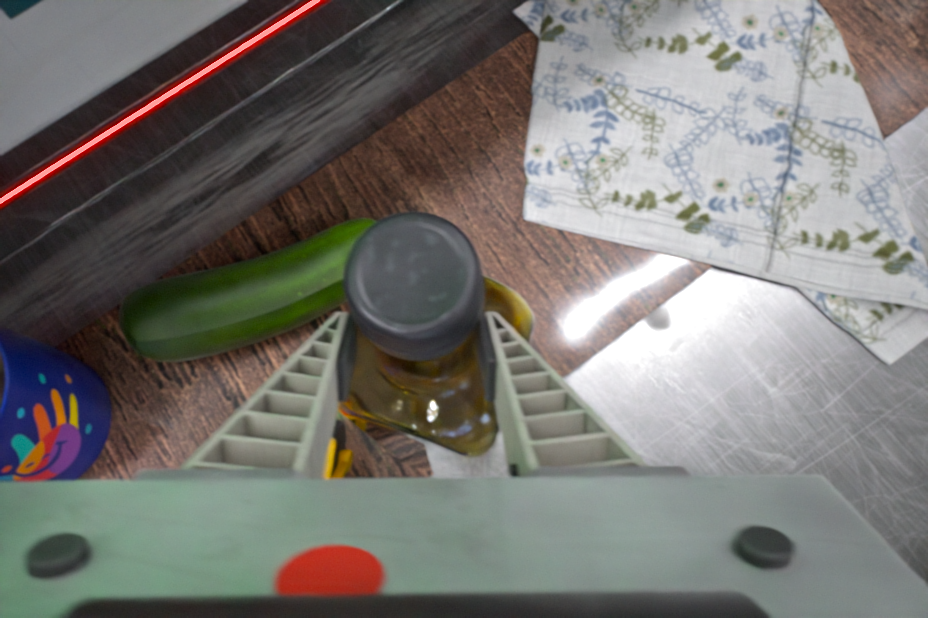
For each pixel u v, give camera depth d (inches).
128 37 12.11
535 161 18.38
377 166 18.63
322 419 5.73
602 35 19.10
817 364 17.01
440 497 3.72
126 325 15.62
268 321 16.25
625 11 19.22
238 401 17.23
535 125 18.64
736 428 16.71
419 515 3.58
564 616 2.24
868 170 17.45
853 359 17.00
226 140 19.10
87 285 18.22
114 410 17.29
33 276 18.34
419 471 16.65
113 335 17.76
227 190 18.73
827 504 3.71
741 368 17.05
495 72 19.18
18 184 19.04
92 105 19.52
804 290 17.40
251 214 18.54
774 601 3.05
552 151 18.43
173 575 3.15
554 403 5.98
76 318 18.02
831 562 3.29
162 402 17.29
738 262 17.51
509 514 3.59
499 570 3.21
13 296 18.23
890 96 18.56
